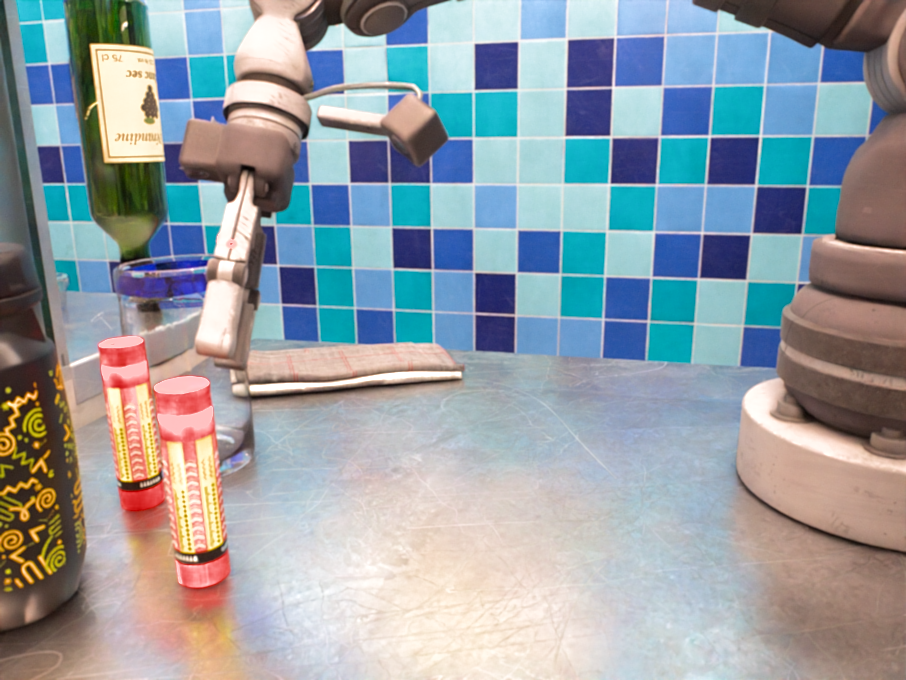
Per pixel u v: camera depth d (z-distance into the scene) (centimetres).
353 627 31.8
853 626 31.4
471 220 177.3
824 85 151.6
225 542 35.4
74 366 56.3
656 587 34.5
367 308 189.9
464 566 36.4
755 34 152.3
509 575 35.6
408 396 61.4
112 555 37.6
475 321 183.8
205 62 183.1
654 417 56.1
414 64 170.9
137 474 41.6
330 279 190.3
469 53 167.2
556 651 30.2
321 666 29.4
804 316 41.3
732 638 30.8
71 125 197.0
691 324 171.1
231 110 37.4
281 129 36.8
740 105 156.5
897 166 36.9
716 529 39.7
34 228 51.0
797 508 40.1
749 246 163.5
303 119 37.7
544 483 45.3
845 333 38.4
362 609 33.1
